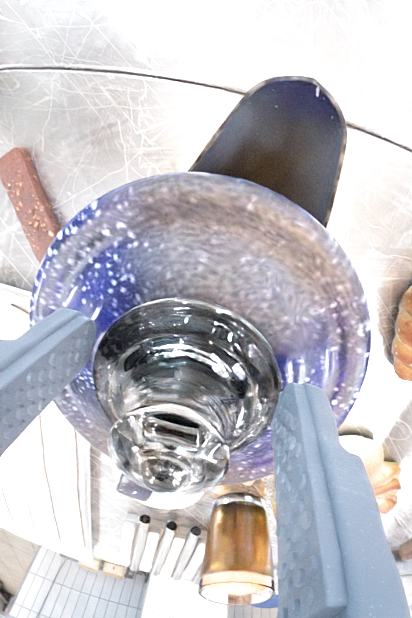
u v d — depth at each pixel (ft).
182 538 1.171
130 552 1.268
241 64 0.619
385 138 0.655
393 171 0.672
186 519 1.207
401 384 0.880
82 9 0.579
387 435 0.957
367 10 0.531
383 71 0.587
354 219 0.725
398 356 0.759
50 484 1.200
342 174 0.690
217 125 0.677
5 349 0.183
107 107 0.676
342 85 0.614
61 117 0.689
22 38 0.607
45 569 5.988
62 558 6.449
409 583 1.175
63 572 6.094
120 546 1.375
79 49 0.622
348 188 0.701
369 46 0.568
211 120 0.674
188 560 1.218
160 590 4.760
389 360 0.854
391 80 0.592
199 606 4.591
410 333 0.710
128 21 0.592
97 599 5.710
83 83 0.655
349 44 0.573
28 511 1.316
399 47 0.556
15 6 0.568
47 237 0.761
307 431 0.200
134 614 5.599
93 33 0.605
